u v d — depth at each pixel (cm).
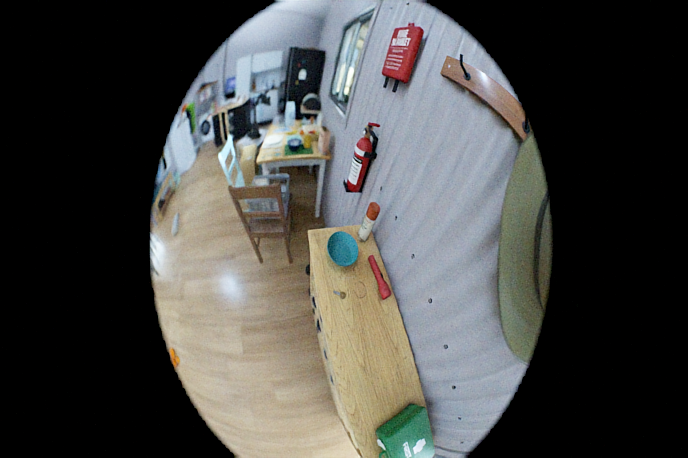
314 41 204.1
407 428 23.1
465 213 26.3
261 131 150.4
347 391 34.3
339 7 59.3
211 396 37.1
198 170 149.7
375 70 48.4
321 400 85.4
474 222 25.0
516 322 8.8
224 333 80.0
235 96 199.7
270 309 111.3
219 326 80.1
